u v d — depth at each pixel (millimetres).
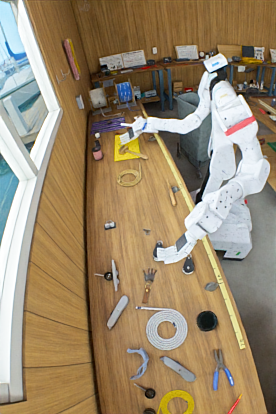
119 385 595
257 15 2520
